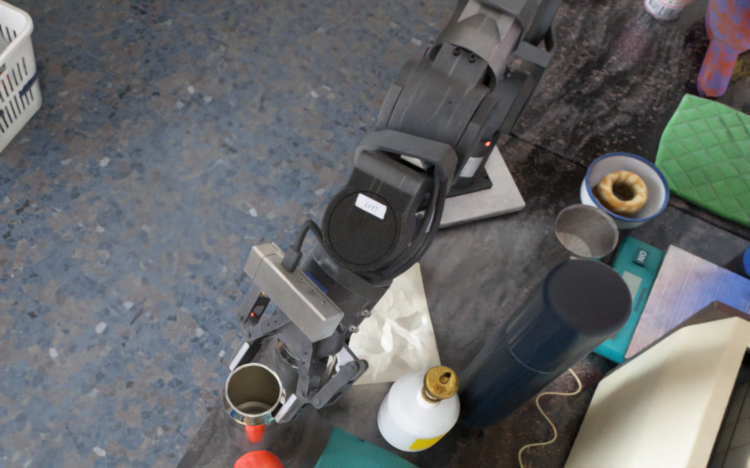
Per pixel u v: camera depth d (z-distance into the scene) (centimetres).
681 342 55.3
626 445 54.6
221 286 175.2
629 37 87.6
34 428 160.4
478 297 73.6
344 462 66.4
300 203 184.9
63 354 167.1
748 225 77.5
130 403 163.4
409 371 69.5
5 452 158.1
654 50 87.0
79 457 158.4
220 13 207.5
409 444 64.1
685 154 80.5
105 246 178.0
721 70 85.3
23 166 185.6
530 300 48.0
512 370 53.3
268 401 66.6
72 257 176.5
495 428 68.5
